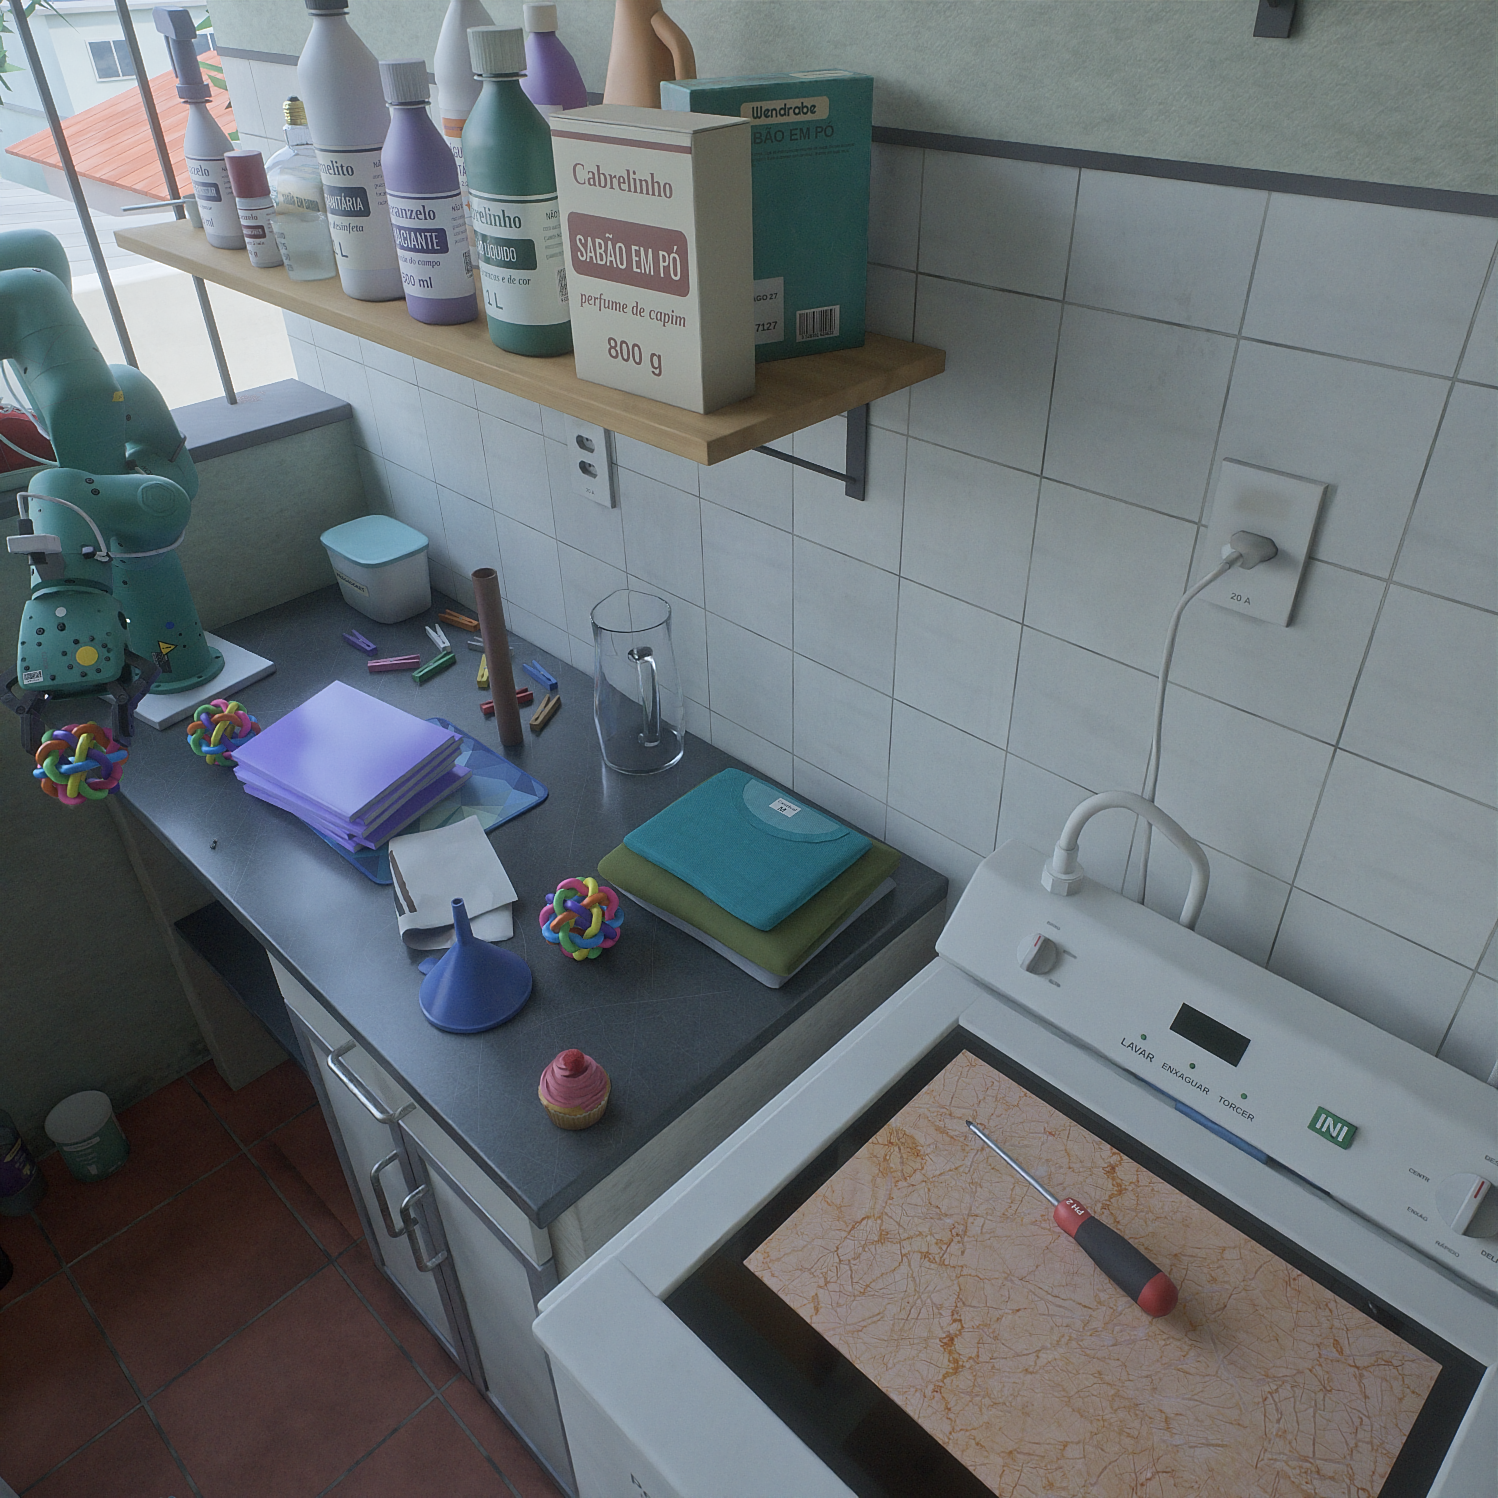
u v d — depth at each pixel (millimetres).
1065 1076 1021
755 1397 806
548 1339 841
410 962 1278
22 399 3033
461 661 1790
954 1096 1008
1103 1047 1045
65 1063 2047
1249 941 1116
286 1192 2023
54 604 1253
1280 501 910
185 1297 1874
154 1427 1716
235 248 1438
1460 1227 865
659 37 1046
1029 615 1136
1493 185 741
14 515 1641
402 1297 1761
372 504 2030
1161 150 871
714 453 909
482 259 1056
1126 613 1058
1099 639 1091
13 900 1870
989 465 1095
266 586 1968
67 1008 2009
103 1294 1882
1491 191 743
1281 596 941
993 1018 1075
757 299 1018
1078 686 1130
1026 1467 770
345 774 1449
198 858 1427
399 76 1053
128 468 1413
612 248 931
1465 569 846
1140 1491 758
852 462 1204
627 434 964
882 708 1338
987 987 1132
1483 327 776
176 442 1632
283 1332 1824
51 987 1973
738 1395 806
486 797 1508
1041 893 1114
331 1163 2067
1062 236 952
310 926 1327
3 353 1318
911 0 958
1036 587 1116
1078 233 941
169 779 1559
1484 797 905
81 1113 2018
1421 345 806
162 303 3179
